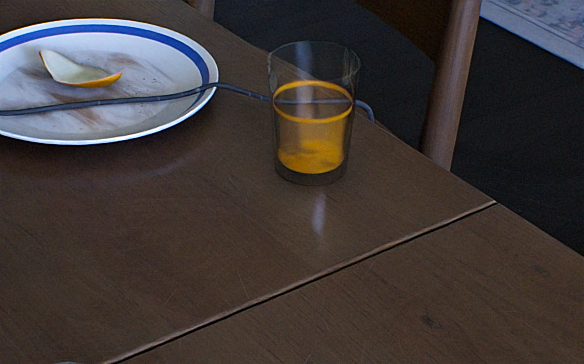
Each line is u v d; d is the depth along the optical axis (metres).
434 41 1.200
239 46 1.204
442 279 0.919
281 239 0.954
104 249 0.940
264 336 0.864
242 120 1.094
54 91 1.114
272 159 1.045
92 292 0.899
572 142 2.590
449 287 0.911
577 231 2.337
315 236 0.958
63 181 1.012
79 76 1.131
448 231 0.967
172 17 1.251
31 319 0.873
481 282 0.917
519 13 3.055
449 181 1.023
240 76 1.157
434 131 1.192
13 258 0.929
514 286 0.914
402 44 2.925
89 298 0.893
